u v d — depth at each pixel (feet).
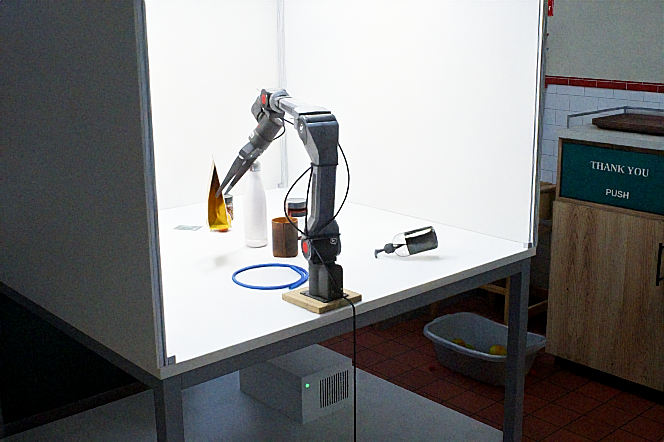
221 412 9.456
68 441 8.838
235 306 6.732
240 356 6.079
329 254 6.703
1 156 7.062
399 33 9.149
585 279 11.560
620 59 12.523
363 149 9.882
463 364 11.942
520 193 8.310
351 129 9.978
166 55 9.623
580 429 10.529
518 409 8.637
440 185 9.080
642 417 10.801
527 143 8.148
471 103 8.576
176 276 7.491
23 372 9.815
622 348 11.302
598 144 11.129
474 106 8.554
